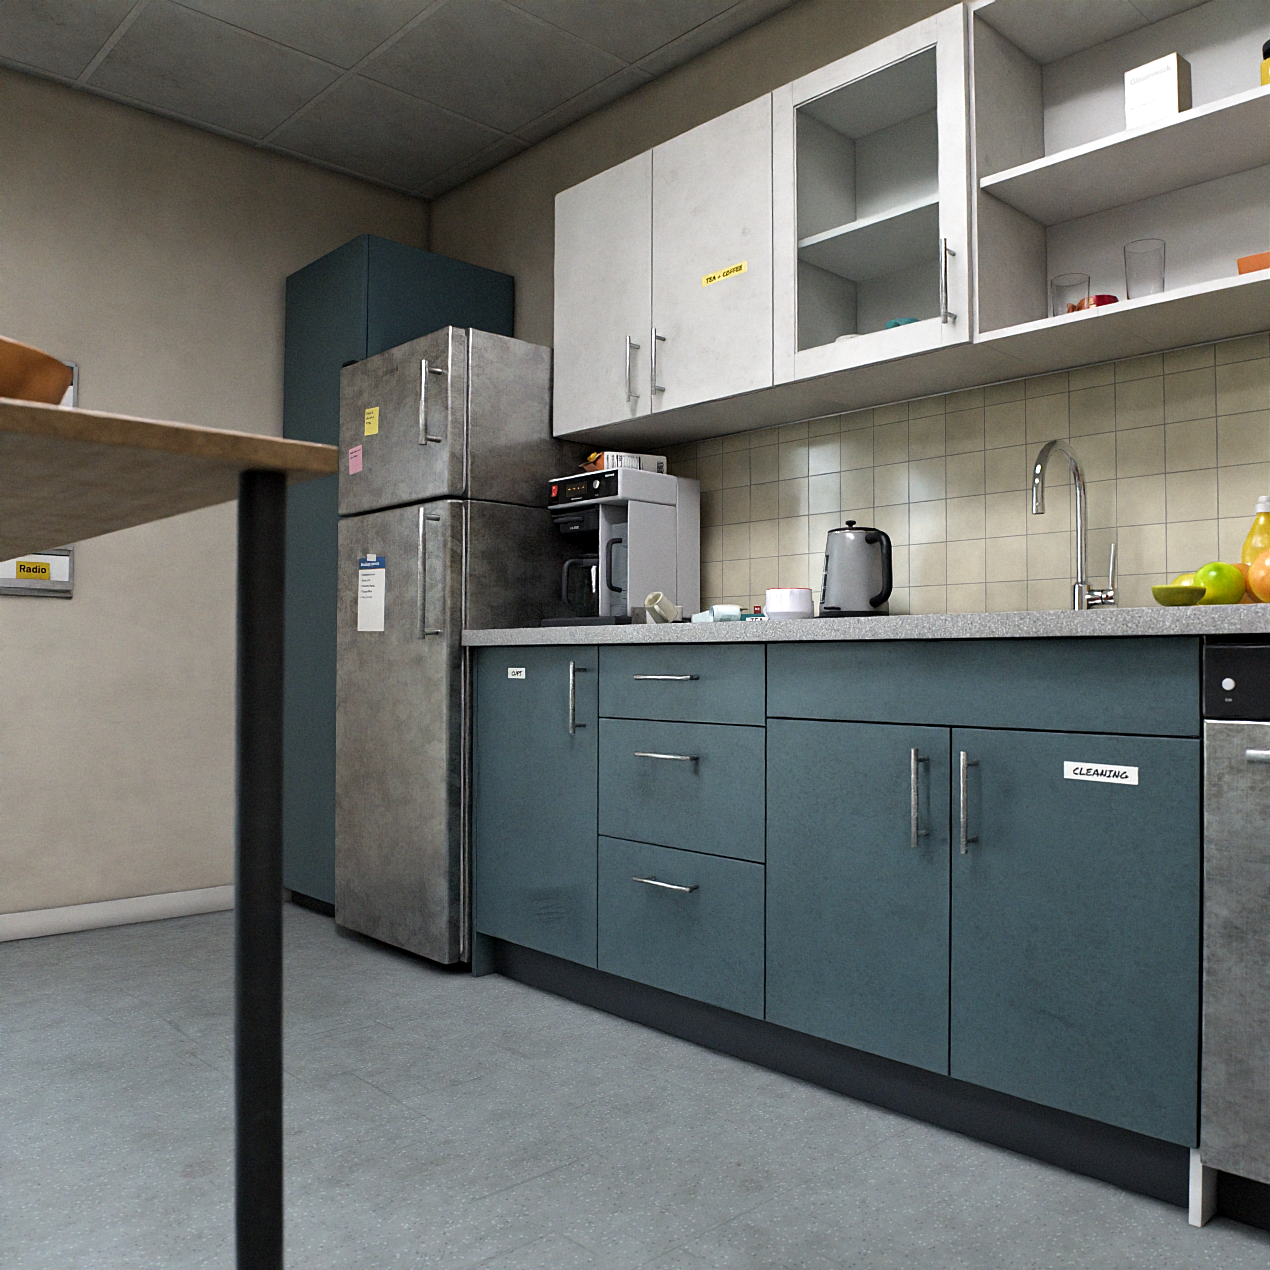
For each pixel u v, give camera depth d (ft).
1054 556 7.693
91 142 11.002
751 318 8.389
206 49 10.213
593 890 8.297
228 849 11.919
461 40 10.116
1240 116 6.072
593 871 8.301
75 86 10.824
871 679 6.510
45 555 10.657
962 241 7.072
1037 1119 5.906
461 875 9.458
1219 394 6.894
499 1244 5.029
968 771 6.032
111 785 11.088
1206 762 5.087
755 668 7.170
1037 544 7.788
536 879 8.805
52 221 10.746
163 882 11.429
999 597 7.998
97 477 2.949
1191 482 7.016
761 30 9.801
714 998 7.376
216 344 11.899
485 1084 6.991
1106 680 5.478
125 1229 5.090
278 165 12.406
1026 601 7.842
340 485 10.771
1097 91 7.471
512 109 11.423
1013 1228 5.161
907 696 6.327
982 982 5.939
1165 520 7.134
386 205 13.372
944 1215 5.297
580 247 9.897
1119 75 7.357
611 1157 5.952
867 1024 6.478
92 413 2.473
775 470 9.567
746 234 8.439
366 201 13.182
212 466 2.788
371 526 10.312
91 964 9.628
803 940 6.839
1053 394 7.715
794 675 6.934
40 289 10.670
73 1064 7.208
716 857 7.388
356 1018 8.275
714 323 8.671
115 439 2.507
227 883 11.903
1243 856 4.956
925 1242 5.044
